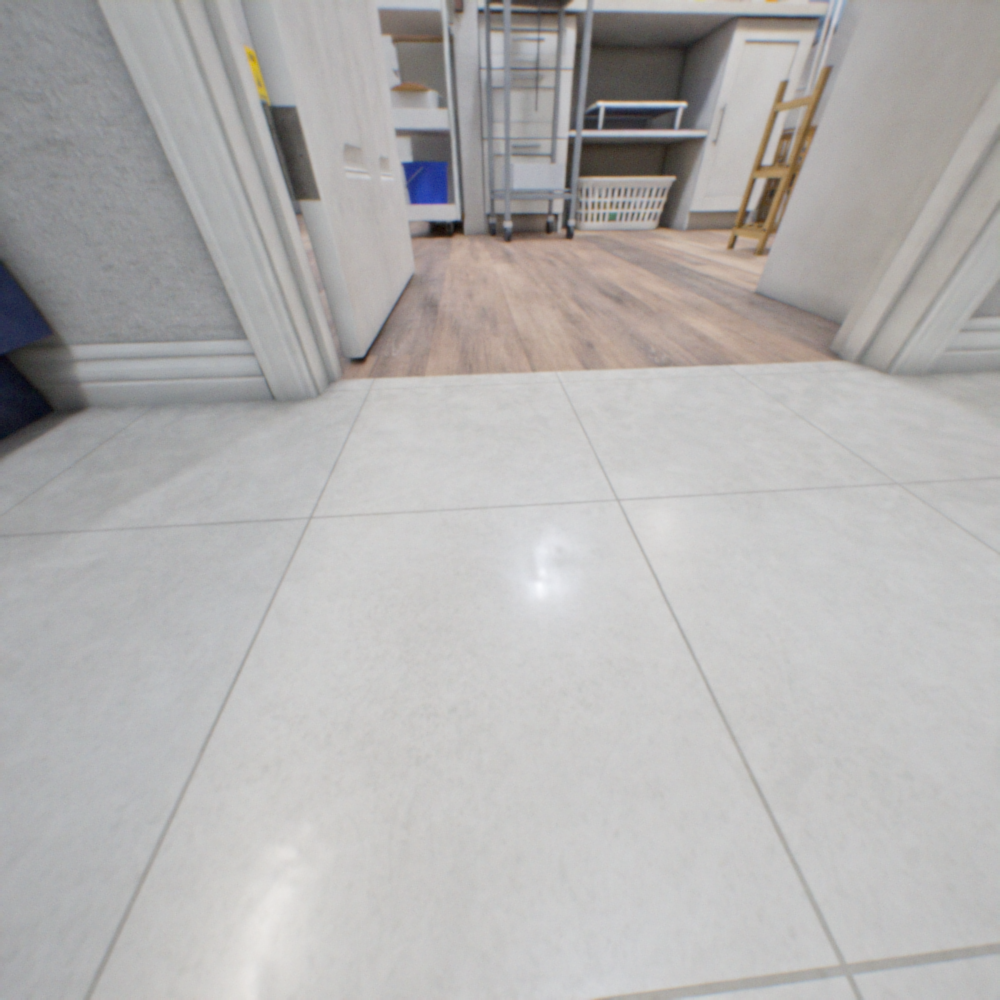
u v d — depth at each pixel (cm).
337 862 17.6
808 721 22.1
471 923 16.1
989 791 19.5
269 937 15.9
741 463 42.5
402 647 25.8
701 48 221.0
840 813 18.9
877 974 15.0
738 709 22.6
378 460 43.4
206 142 37.6
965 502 37.1
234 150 39.0
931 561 31.4
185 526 35.1
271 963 15.3
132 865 17.6
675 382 59.9
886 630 26.6
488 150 205.6
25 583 30.2
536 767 20.4
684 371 63.4
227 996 14.7
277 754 21.0
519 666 24.7
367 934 15.9
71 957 15.5
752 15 190.3
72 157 38.3
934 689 23.5
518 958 15.4
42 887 17.0
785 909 16.4
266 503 37.6
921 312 56.3
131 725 22.2
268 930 16.0
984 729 21.7
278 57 43.1
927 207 53.8
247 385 54.0
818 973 15.1
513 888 16.9
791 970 15.1
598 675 24.3
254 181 42.3
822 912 16.3
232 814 19.0
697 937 15.8
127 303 47.1
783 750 21.0
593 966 15.2
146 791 19.7
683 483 39.7
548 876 17.2
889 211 72.9
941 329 56.6
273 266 45.8
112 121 36.9
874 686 23.6
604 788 19.7
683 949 15.6
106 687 23.9
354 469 42.0
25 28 32.9
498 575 30.5
